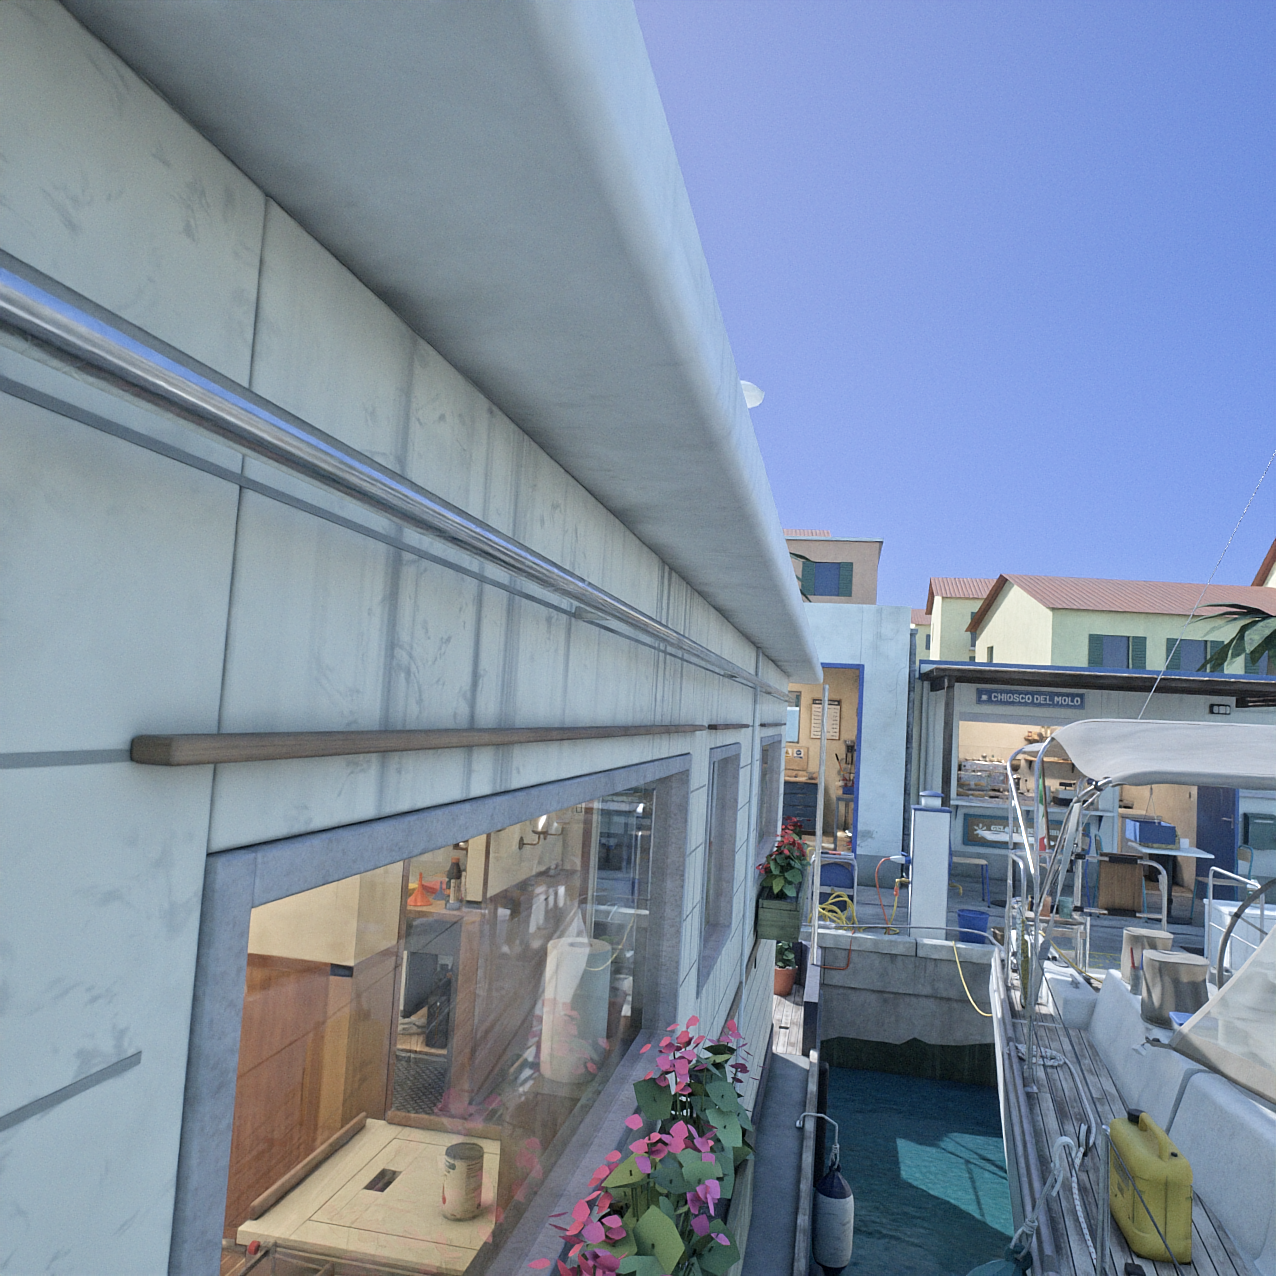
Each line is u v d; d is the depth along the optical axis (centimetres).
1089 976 550.3
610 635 120.8
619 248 50.7
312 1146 317.4
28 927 34.8
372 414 58.2
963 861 1033.1
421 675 66.6
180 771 42.5
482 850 437.0
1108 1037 409.2
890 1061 783.4
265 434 36.6
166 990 42.3
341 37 35.7
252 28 35.5
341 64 37.2
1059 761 1531.4
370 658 59.3
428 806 69.0
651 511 117.2
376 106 39.7
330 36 35.7
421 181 45.3
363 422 57.1
